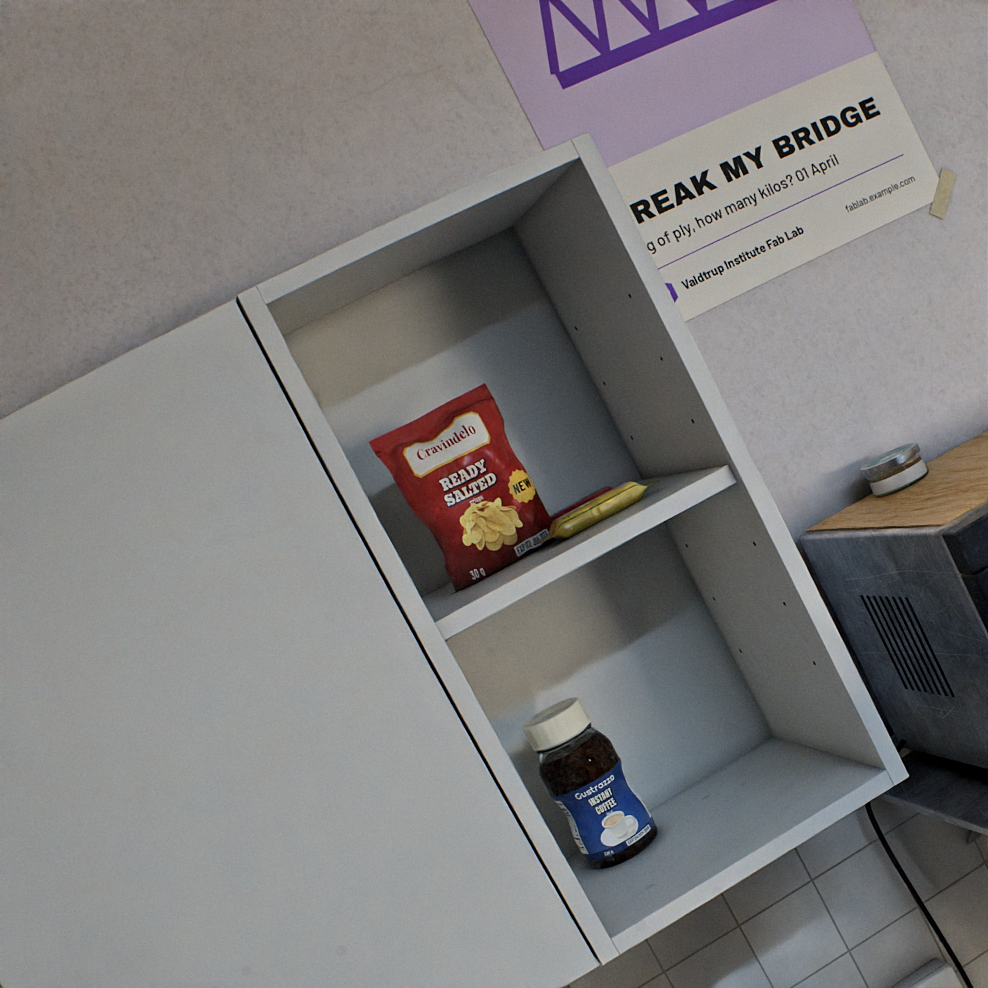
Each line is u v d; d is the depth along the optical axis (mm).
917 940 1848
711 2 1706
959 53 1815
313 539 1277
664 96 1695
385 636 1302
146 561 1231
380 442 1447
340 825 1297
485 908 1344
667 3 1689
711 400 1388
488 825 1341
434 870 1327
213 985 1267
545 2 1643
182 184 1528
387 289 1575
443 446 1446
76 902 1225
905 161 1798
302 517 1273
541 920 1361
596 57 1666
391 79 1594
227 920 1269
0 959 1205
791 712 1640
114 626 1225
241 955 1274
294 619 1275
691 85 1705
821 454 1783
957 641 1518
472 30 1619
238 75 1539
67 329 1498
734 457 1398
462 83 1620
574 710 1554
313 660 1283
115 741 1230
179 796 1250
